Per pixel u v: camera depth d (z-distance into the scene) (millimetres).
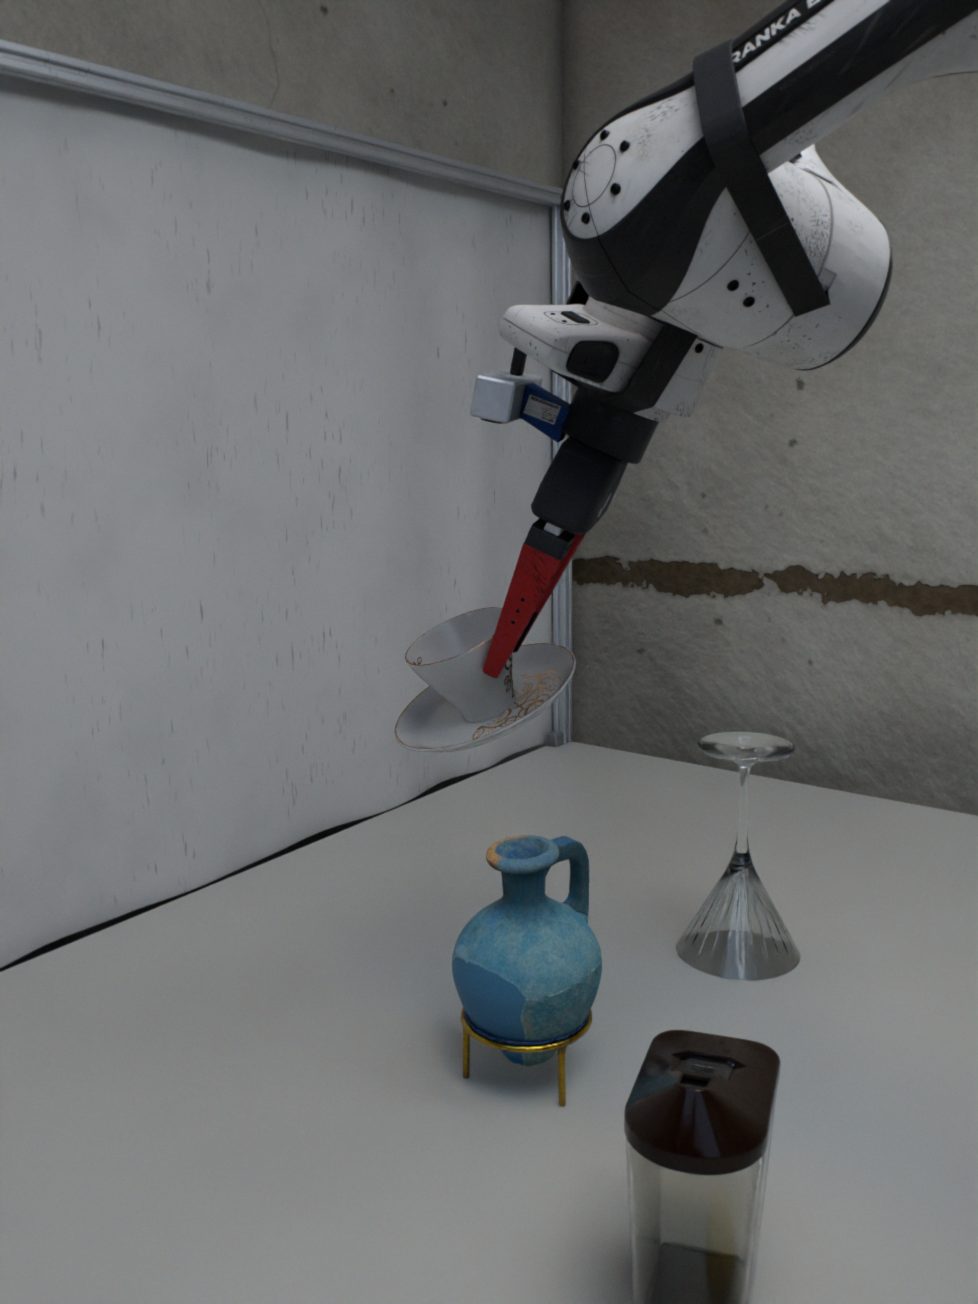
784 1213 639
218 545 1094
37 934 984
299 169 1127
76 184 929
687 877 1123
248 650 1142
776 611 1576
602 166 525
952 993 883
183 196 1015
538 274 1466
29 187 897
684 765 1487
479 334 1380
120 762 1032
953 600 1428
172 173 1002
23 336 910
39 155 900
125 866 1050
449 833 1255
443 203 1307
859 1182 664
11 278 896
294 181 1124
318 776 1253
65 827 996
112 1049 823
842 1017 852
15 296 901
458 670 739
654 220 508
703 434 1596
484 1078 782
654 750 1735
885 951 957
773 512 1554
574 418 693
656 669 1708
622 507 1696
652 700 1722
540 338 632
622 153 517
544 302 1482
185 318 1032
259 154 1084
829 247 549
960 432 1388
